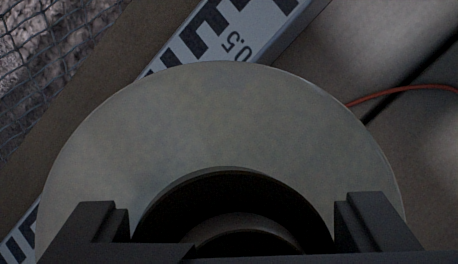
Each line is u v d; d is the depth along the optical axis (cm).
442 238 48.7
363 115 50.2
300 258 6.5
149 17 56.9
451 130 47.4
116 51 58.8
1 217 67.8
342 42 49.9
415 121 48.4
